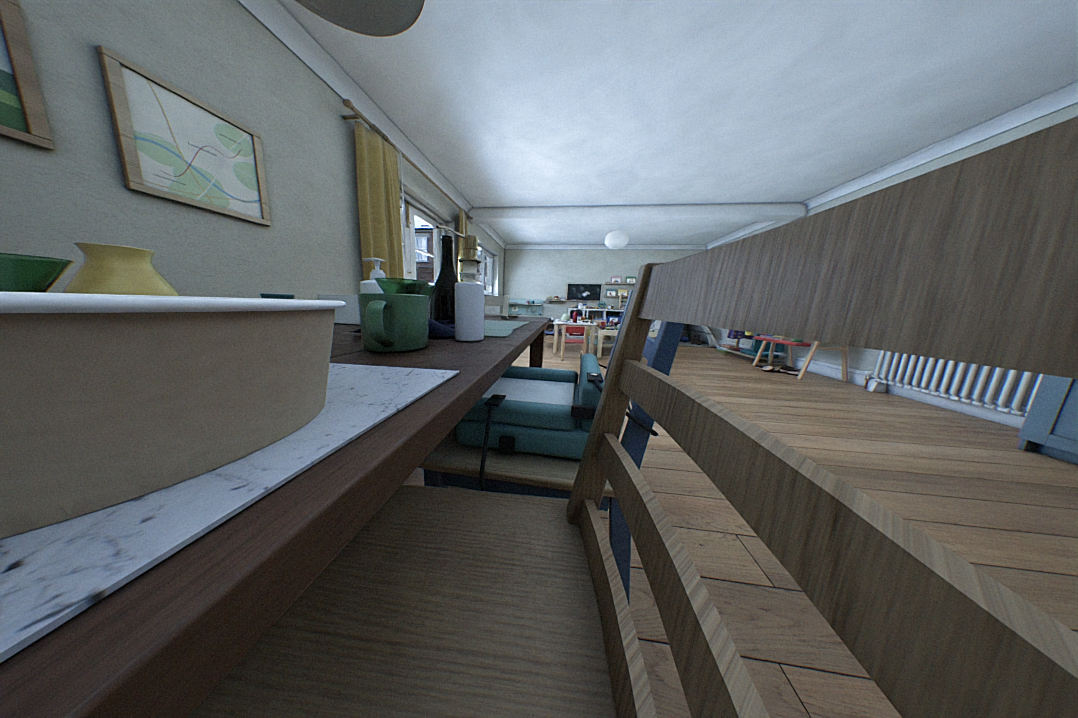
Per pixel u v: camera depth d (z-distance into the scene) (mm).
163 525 66
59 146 677
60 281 691
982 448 1218
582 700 186
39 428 60
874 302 85
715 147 1938
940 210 75
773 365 2963
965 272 67
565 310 5428
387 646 212
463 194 2907
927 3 1008
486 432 442
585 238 4642
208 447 84
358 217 1644
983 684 51
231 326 83
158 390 72
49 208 670
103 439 67
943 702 55
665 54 1240
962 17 1051
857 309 90
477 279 418
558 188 2691
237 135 1022
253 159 1078
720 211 2969
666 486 896
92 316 61
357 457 100
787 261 124
